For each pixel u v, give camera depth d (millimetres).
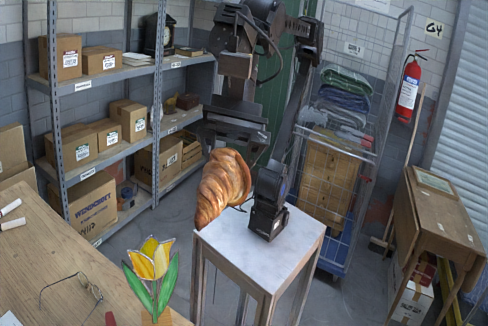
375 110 2366
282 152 843
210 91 3040
